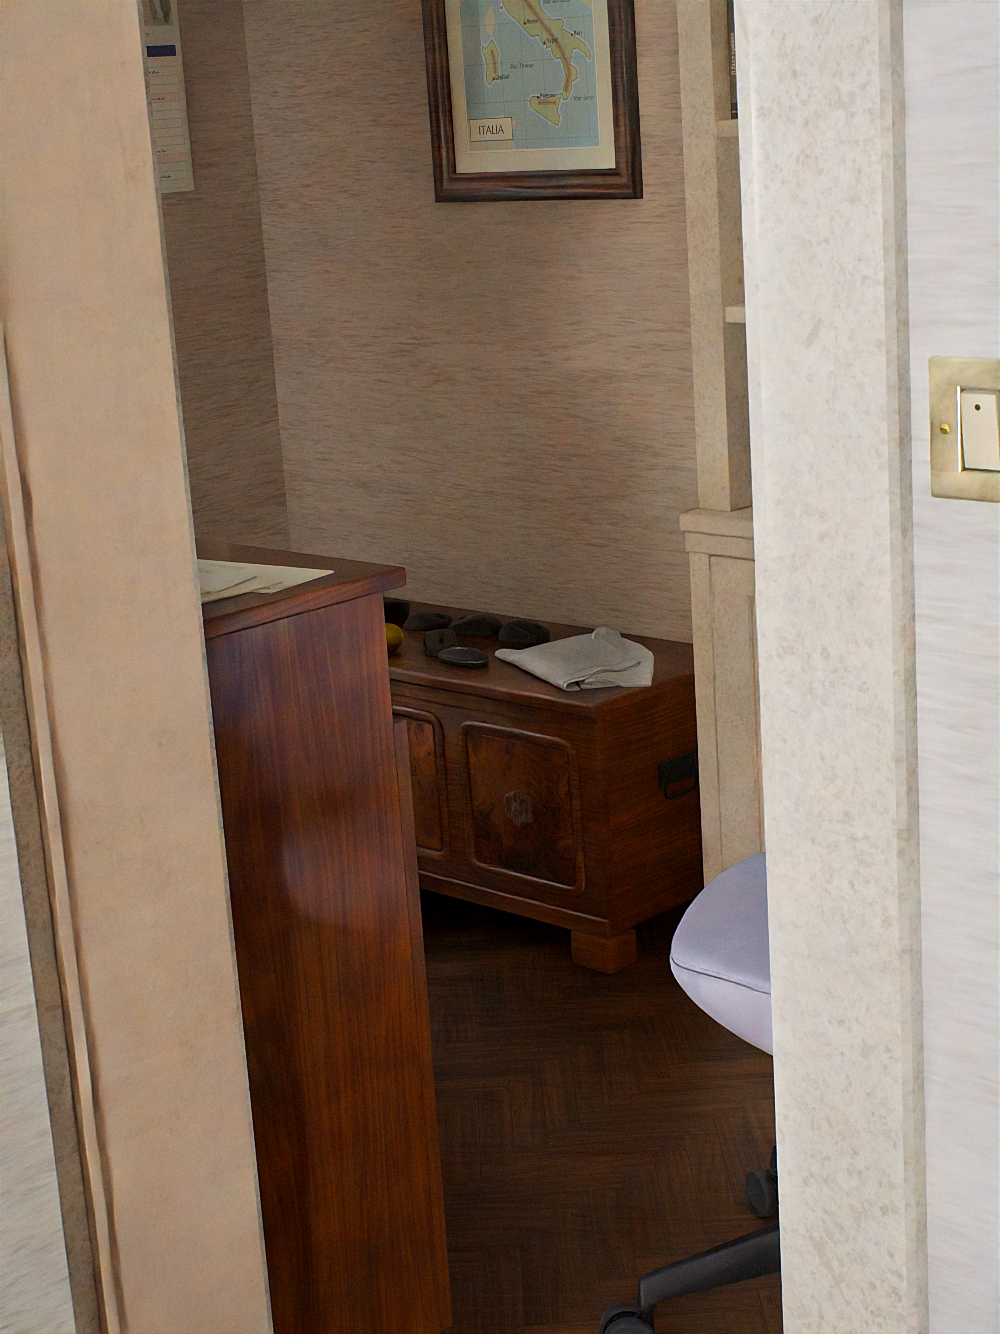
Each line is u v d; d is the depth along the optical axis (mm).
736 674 3714
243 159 4762
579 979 3956
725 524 3641
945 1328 1425
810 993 1427
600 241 4182
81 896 2150
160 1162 2262
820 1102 1440
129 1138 2229
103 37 2047
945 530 1294
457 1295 2945
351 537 4843
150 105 2101
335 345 4743
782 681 1387
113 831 2168
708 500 3712
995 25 1202
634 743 3933
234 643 2378
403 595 4770
